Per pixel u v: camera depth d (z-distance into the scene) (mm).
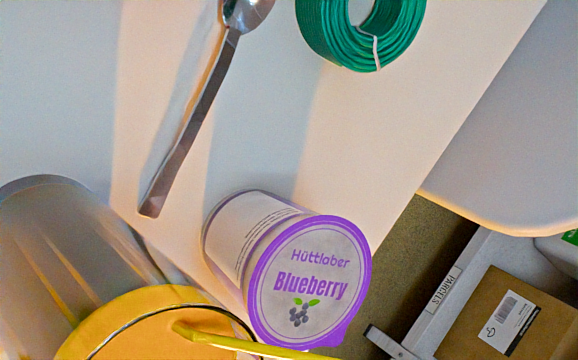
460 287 1488
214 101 400
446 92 478
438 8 455
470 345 1459
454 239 1618
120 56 369
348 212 467
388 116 461
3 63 344
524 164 500
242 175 422
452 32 466
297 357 267
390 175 475
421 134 478
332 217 374
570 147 489
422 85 467
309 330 388
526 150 504
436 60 466
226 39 384
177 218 410
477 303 1490
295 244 367
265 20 401
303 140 435
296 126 430
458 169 525
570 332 1355
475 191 510
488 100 538
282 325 378
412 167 483
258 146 422
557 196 478
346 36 399
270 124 421
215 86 387
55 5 347
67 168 372
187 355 280
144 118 384
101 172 381
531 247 1557
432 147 486
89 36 359
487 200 502
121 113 377
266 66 409
